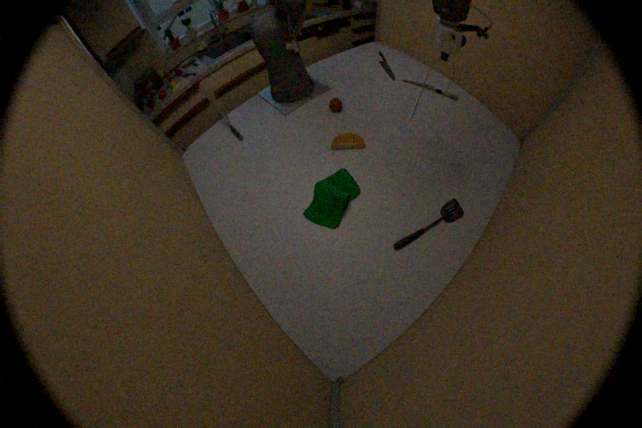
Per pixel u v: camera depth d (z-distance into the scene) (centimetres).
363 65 94.5
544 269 18.3
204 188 74.9
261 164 75.5
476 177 65.3
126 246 21.6
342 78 90.5
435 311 46.9
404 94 83.4
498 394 9.3
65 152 10.8
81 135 15.7
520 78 45.9
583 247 9.8
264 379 28.2
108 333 9.2
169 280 28.0
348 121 79.0
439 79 87.9
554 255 17.2
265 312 55.2
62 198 9.5
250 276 61.3
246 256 63.8
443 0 19.7
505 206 52.8
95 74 20.4
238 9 95.0
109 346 8.1
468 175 66.0
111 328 10.1
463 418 10.1
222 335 30.2
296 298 57.9
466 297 38.8
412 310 52.9
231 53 88.4
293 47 112.6
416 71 90.9
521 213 38.7
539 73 33.1
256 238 65.6
